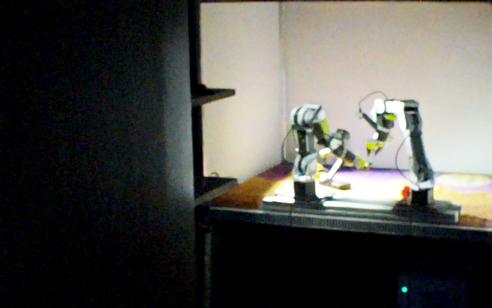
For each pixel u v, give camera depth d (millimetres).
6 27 1503
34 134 1599
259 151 4252
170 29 2153
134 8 1884
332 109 4395
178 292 2271
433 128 4211
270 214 3540
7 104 1522
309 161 3559
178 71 2205
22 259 1584
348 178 4129
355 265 5653
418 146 3417
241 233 6466
